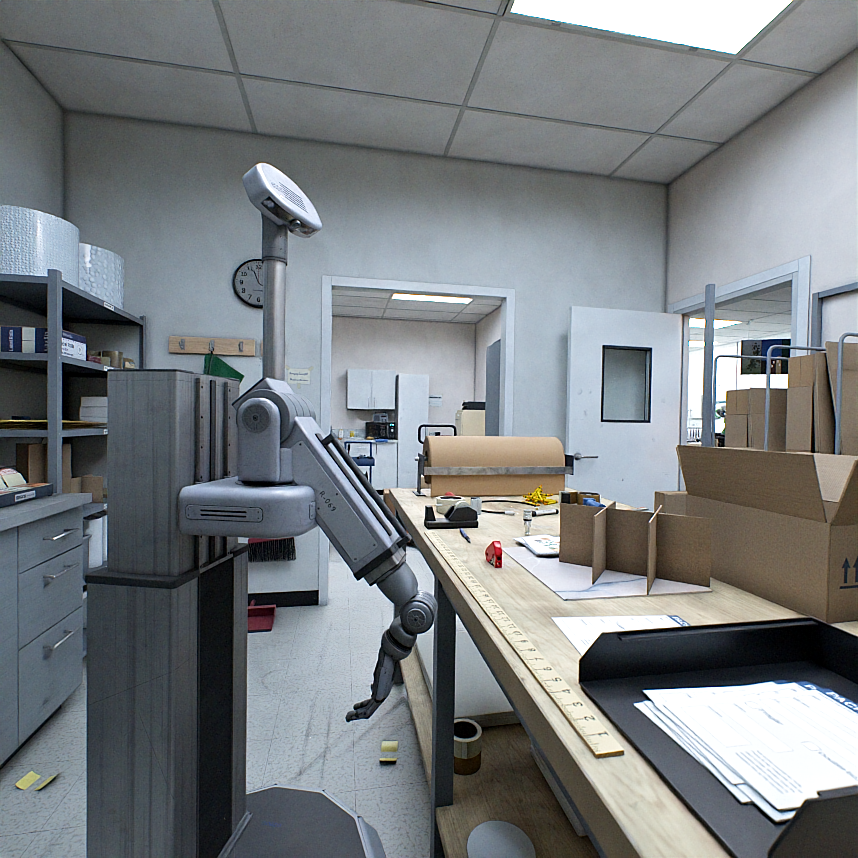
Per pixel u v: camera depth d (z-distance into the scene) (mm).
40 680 1687
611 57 2292
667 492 2147
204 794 960
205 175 2899
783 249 2568
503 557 1110
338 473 913
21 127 2390
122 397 890
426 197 3157
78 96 2631
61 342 1985
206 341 2902
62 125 2736
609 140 2962
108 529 899
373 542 893
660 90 2513
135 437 888
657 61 2313
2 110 2257
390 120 2799
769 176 2658
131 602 869
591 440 3194
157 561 886
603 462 3217
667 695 533
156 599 862
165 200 2860
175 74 2451
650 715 502
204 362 2851
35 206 2506
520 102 2624
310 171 3014
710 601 852
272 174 1066
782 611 811
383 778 1595
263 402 873
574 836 1131
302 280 3020
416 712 1603
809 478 769
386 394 7906
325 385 3054
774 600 848
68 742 1747
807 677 585
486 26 2124
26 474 2085
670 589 902
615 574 987
